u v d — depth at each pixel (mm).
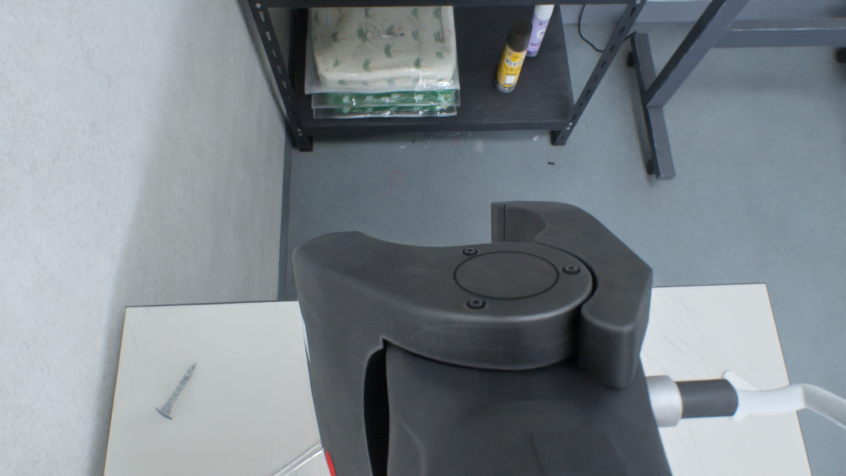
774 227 1439
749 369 515
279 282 1267
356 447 143
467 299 108
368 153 1466
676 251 1408
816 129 1539
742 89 1573
